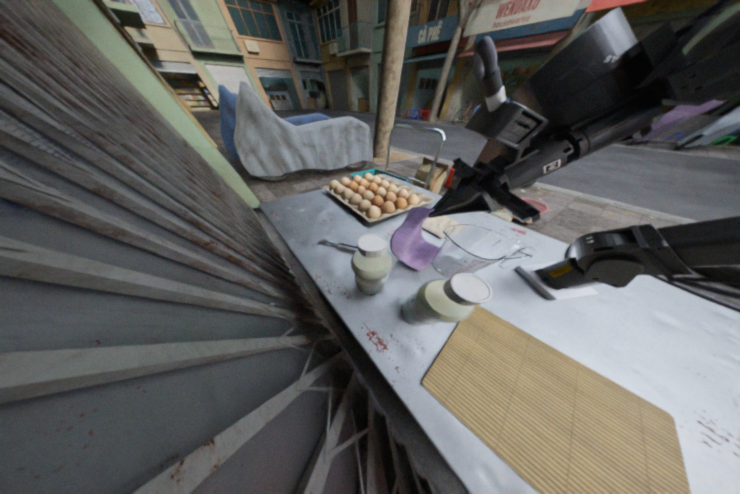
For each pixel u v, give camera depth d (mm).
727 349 222
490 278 305
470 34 5684
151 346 134
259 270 510
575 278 246
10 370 79
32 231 139
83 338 121
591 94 124
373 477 268
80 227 173
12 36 265
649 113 122
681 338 231
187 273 262
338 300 270
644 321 249
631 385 193
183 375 160
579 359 212
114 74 672
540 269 296
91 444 96
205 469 112
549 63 122
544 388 188
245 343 230
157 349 136
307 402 295
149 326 164
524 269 305
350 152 2257
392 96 2391
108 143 290
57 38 427
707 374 201
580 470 146
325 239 378
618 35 107
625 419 170
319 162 2156
